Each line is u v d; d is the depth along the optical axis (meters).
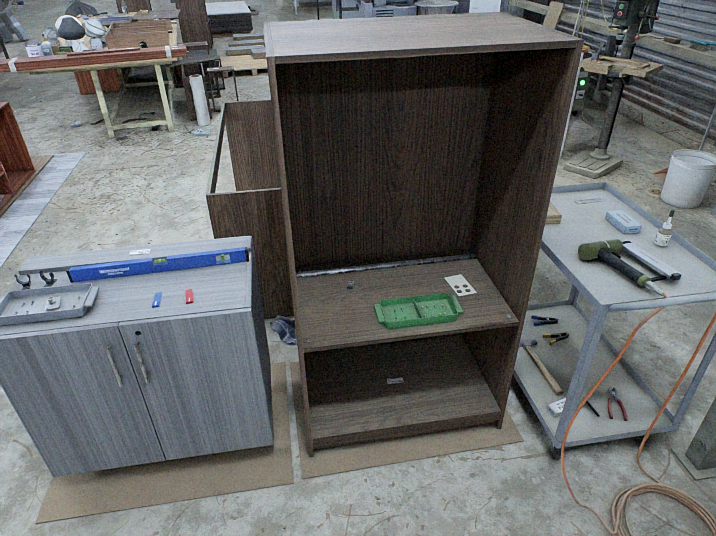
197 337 1.630
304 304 1.921
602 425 1.998
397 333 1.776
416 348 2.386
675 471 1.965
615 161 4.339
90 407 1.719
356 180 1.965
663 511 1.834
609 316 2.737
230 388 1.774
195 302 1.644
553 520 1.814
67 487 1.951
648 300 1.438
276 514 1.851
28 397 1.652
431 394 2.152
